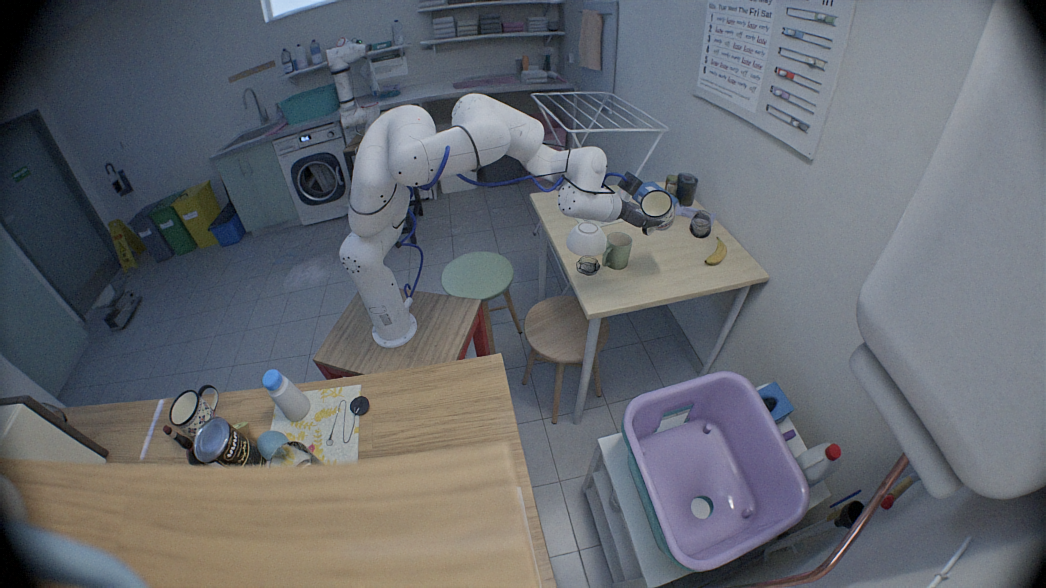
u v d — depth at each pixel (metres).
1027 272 0.112
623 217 0.818
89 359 1.666
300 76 2.372
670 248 1.207
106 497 0.074
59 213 1.717
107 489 0.077
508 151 0.621
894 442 0.619
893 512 0.446
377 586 0.076
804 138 0.804
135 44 1.511
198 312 2.069
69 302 1.794
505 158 2.912
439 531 0.090
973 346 0.162
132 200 2.402
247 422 0.552
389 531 0.089
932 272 0.200
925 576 0.168
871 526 0.469
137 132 2.013
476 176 3.012
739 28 0.885
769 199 1.042
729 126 1.140
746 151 1.092
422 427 0.595
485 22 2.319
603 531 1.150
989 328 0.147
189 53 1.813
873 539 0.386
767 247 1.102
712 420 0.968
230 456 0.431
